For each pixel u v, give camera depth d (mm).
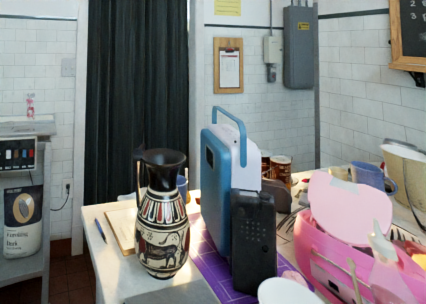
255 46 3008
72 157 2396
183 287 641
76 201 2371
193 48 2829
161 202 722
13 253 1932
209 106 2807
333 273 688
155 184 739
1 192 2218
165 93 2891
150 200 734
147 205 732
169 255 688
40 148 1900
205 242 855
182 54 3035
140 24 2889
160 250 688
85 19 2480
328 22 1844
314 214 764
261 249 671
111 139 2724
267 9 3081
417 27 1409
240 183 758
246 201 684
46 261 1862
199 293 626
